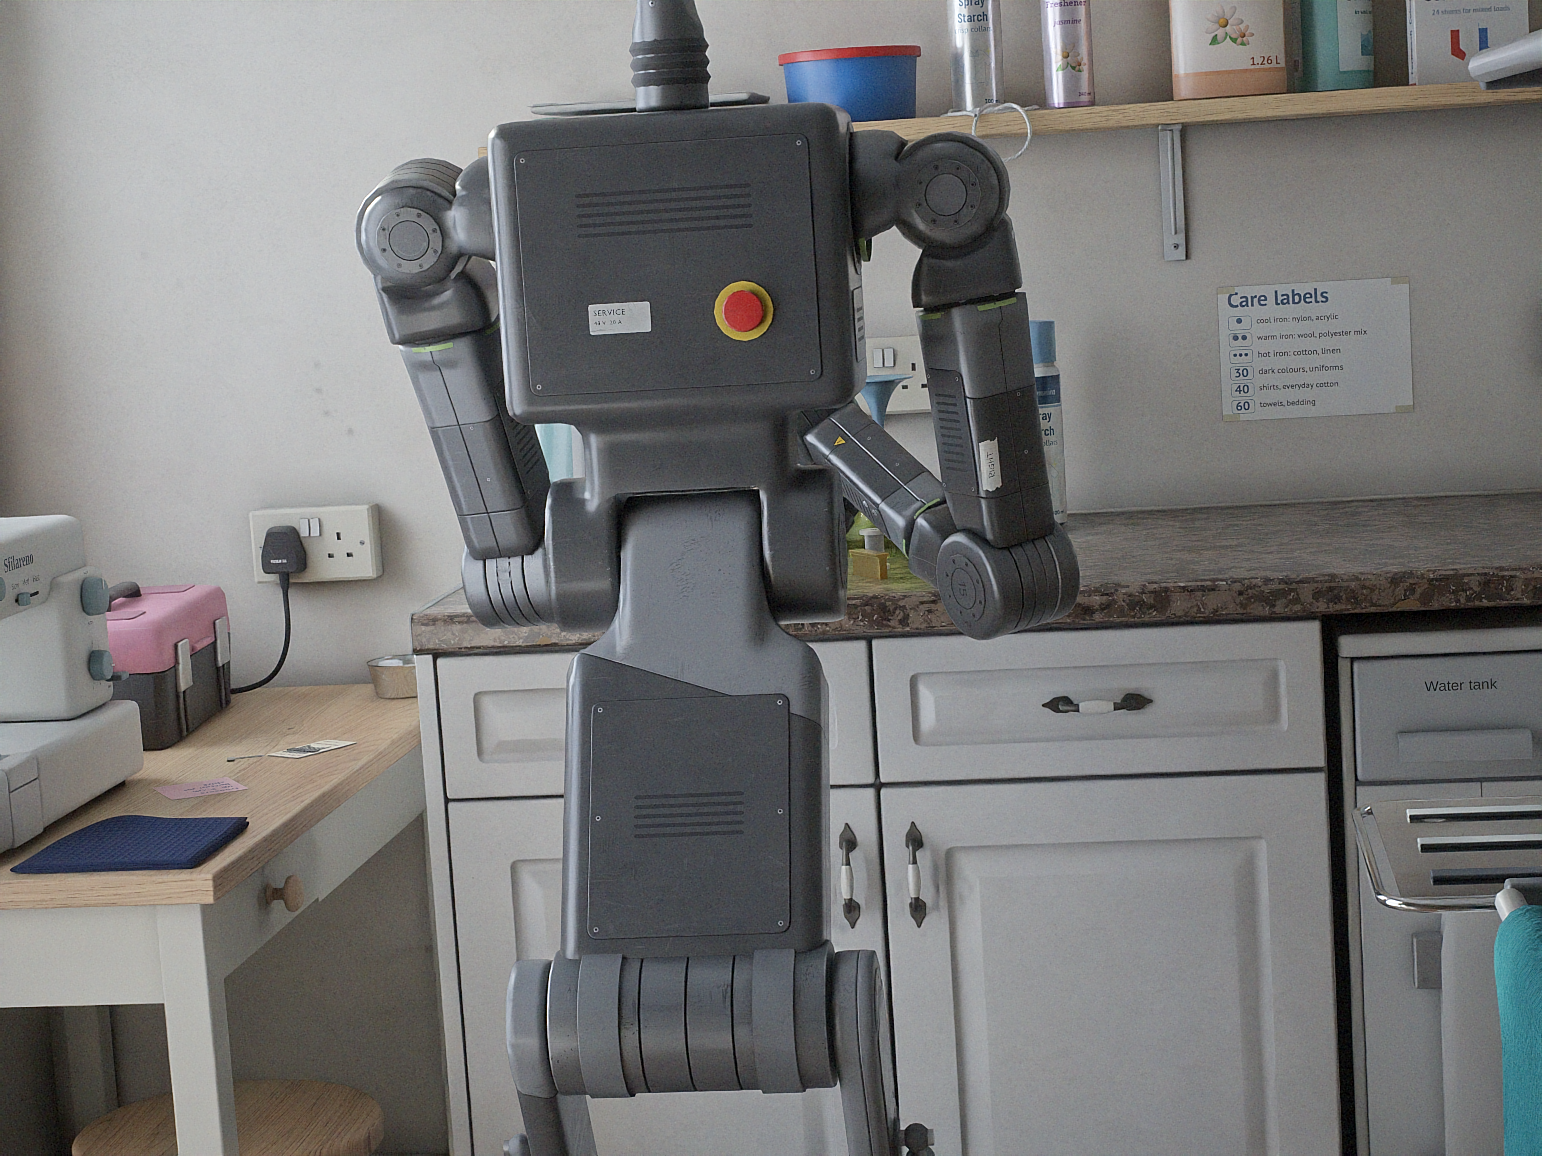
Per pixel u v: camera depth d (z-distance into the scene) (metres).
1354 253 3.283
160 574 3.510
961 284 2.413
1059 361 3.341
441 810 2.883
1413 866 1.690
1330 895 2.786
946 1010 2.846
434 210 2.442
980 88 3.189
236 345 3.460
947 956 2.838
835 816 2.834
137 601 3.265
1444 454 3.300
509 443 2.533
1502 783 2.764
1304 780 2.772
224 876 2.534
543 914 2.885
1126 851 2.808
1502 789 2.765
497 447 2.528
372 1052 3.558
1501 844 1.726
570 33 3.360
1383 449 3.308
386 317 2.486
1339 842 2.895
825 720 2.404
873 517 2.629
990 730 2.808
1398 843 1.749
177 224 3.449
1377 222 3.275
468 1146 2.927
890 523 2.590
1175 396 3.329
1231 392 3.320
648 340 2.380
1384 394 3.299
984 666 2.796
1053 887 2.817
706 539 2.416
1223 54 3.115
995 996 2.838
